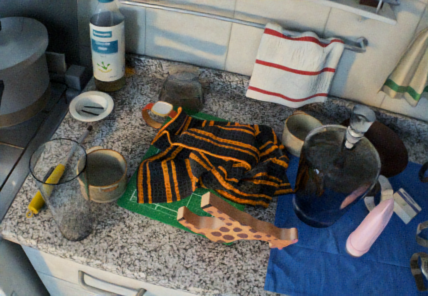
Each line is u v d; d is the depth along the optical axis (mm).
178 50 908
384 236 701
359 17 755
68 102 891
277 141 826
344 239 689
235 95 941
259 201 720
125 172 672
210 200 582
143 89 918
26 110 771
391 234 706
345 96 906
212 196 590
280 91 847
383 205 578
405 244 692
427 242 693
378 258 666
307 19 787
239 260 641
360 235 608
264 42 778
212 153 749
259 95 873
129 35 901
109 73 855
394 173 778
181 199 702
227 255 646
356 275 638
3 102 723
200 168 712
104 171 728
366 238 600
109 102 845
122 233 650
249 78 911
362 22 761
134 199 699
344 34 792
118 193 680
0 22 690
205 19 836
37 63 742
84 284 689
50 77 930
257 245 665
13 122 768
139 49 926
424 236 708
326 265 648
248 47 867
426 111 879
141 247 637
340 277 633
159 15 849
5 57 671
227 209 601
